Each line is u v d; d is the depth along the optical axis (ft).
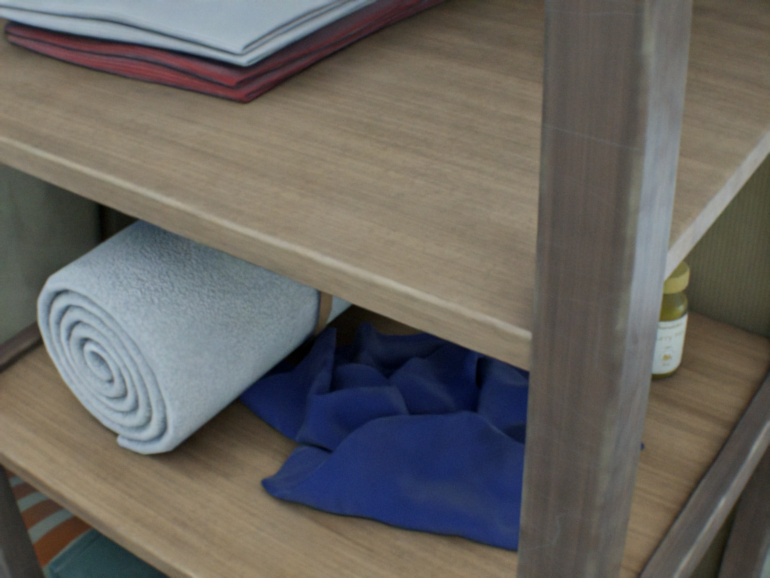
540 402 1.449
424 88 2.074
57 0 2.220
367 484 2.501
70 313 2.554
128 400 2.586
